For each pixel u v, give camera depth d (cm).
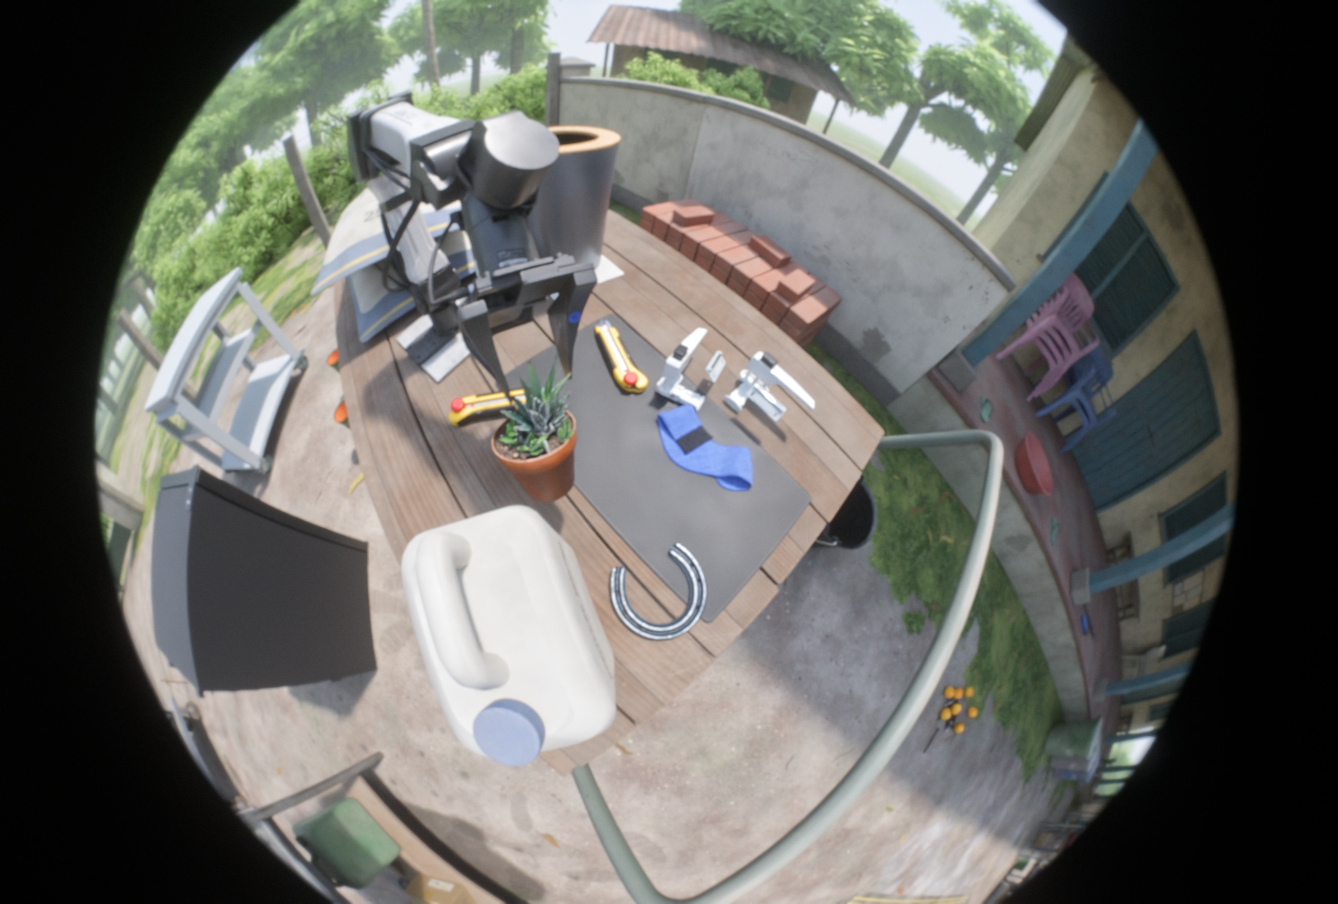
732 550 44.8
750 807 68.7
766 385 55.0
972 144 458.3
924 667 19.9
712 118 125.9
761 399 50.2
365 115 12.5
